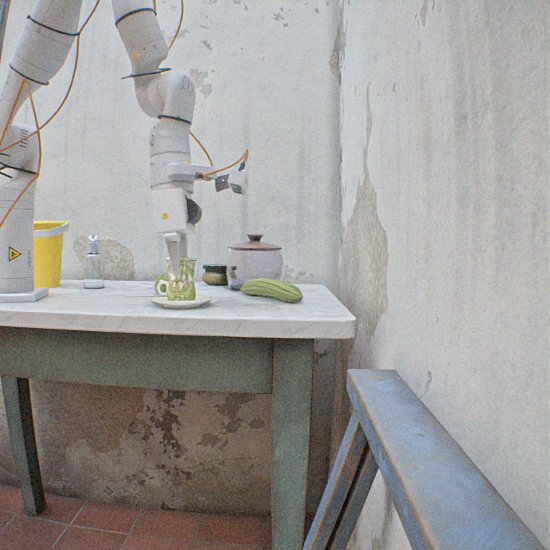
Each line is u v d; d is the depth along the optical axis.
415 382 0.452
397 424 0.365
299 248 1.177
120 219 1.182
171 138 0.667
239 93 1.141
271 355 0.680
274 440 0.671
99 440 1.247
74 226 1.187
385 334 0.603
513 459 0.233
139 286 1.017
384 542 0.522
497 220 0.272
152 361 0.686
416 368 0.451
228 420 1.228
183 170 0.632
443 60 0.355
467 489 0.251
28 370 0.695
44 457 1.260
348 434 0.502
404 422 0.369
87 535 1.084
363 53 0.757
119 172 1.169
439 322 0.386
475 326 0.307
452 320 0.354
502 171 0.262
